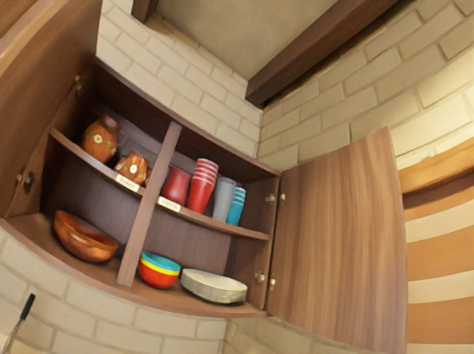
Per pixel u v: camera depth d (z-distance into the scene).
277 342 0.426
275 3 1.018
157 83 0.994
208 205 0.874
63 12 0.239
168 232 0.700
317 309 0.358
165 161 0.584
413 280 0.260
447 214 0.279
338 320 0.295
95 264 0.349
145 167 0.573
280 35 1.148
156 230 0.673
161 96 0.980
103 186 0.614
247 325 0.555
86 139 0.505
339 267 0.390
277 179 0.827
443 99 0.452
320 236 0.497
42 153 0.349
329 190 0.561
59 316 0.254
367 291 0.292
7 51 0.132
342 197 0.506
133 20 1.040
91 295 0.381
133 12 1.016
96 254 0.345
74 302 0.322
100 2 0.368
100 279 0.288
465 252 0.197
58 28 0.245
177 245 0.695
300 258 0.510
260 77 1.293
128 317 0.420
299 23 1.069
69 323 0.263
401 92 0.606
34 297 0.213
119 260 0.500
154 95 0.956
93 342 0.277
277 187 0.800
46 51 0.235
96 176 0.611
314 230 0.528
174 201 0.683
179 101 1.039
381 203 0.392
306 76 1.185
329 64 1.047
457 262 0.200
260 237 0.652
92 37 0.428
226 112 1.216
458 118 0.384
